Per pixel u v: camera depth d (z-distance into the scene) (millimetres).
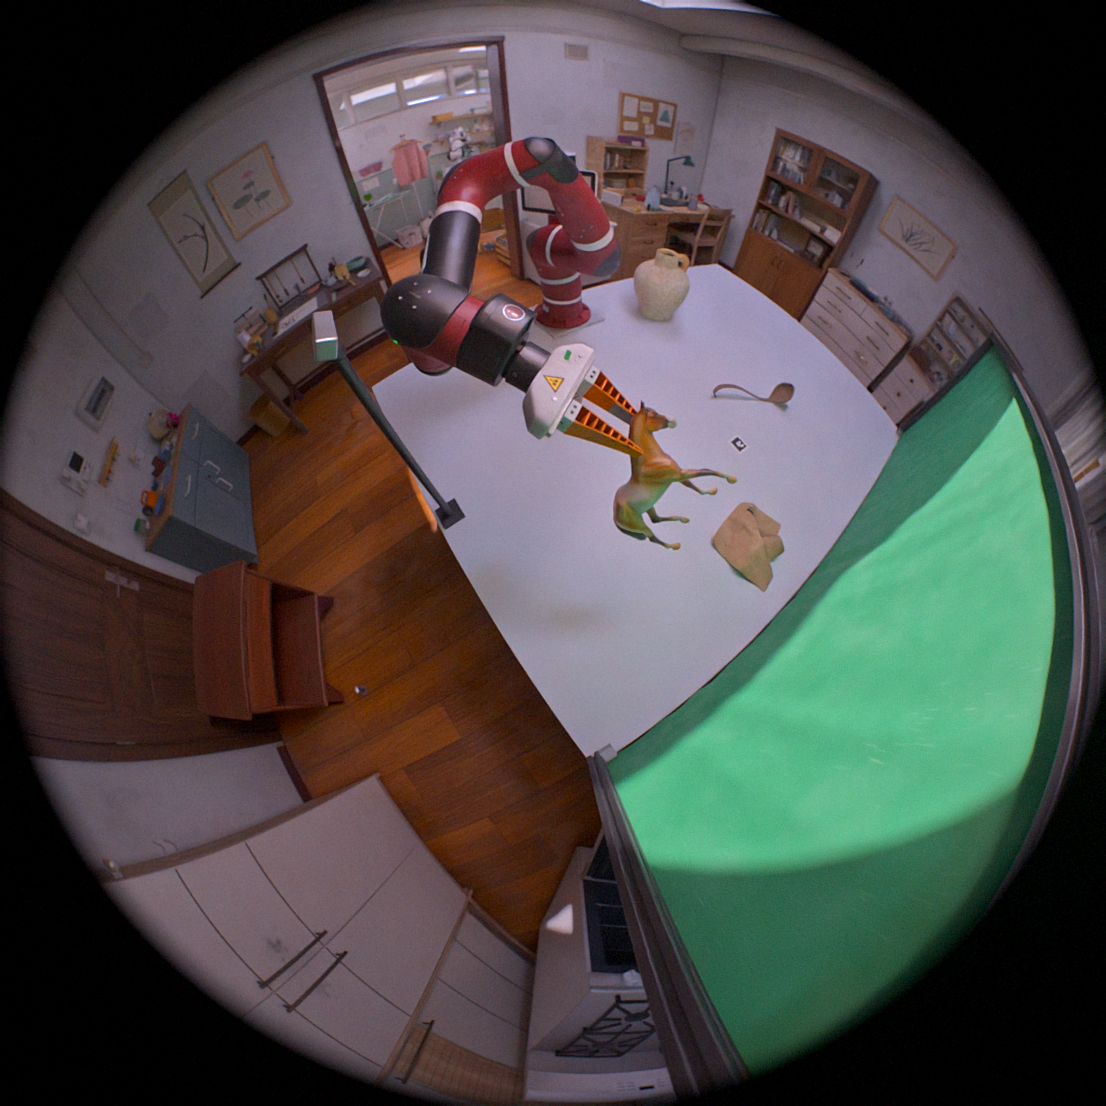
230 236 653
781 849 150
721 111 872
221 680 751
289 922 249
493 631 1476
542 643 698
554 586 737
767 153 1031
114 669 384
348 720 1328
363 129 1162
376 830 907
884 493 656
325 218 1029
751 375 947
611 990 272
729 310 1082
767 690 439
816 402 920
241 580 875
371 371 2054
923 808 69
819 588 618
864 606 381
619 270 2210
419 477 598
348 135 1136
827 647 389
